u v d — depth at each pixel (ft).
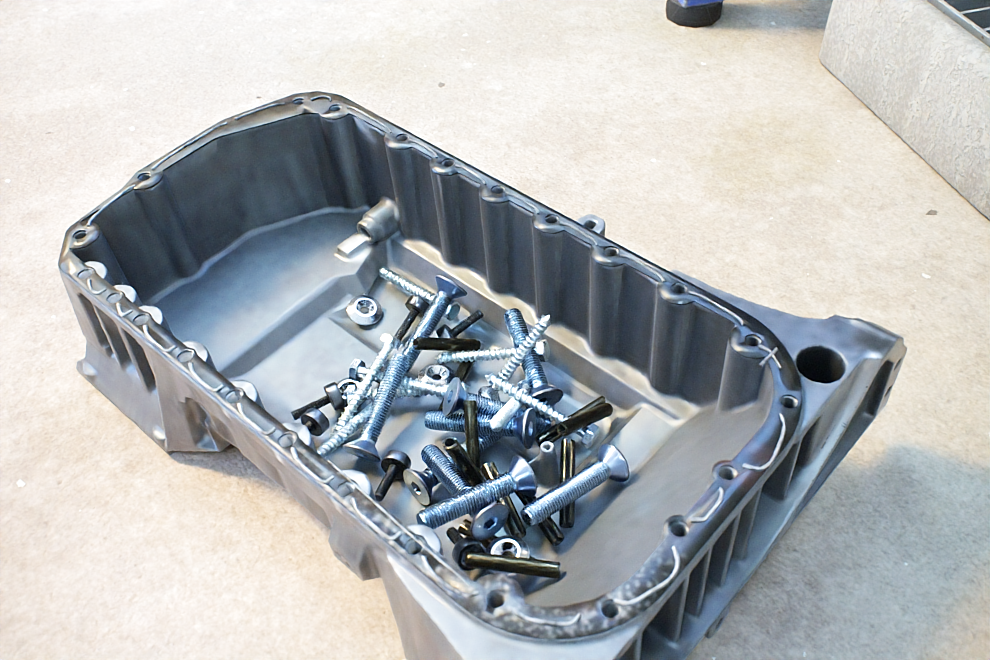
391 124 2.110
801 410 1.543
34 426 2.013
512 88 2.927
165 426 1.880
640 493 1.703
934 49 2.498
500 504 1.686
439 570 1.400
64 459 1.951
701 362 1.795
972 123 2.422
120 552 1.798
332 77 2.981
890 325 2.196
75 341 2.186
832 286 2.290
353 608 1.711
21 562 1.786
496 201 1.919
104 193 2.574
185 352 1.720
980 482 1.890
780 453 1.489
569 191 2.562
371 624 1.689
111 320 1.903
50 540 1.818
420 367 2.091
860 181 2.578
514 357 1.931
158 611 1.712
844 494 1.872
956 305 2.240
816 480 1.768
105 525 1.840
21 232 2.461
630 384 1.937
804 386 1.586
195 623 1.695
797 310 2.233
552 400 1.922
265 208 2.291
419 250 2.234
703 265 2.347
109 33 3.182
